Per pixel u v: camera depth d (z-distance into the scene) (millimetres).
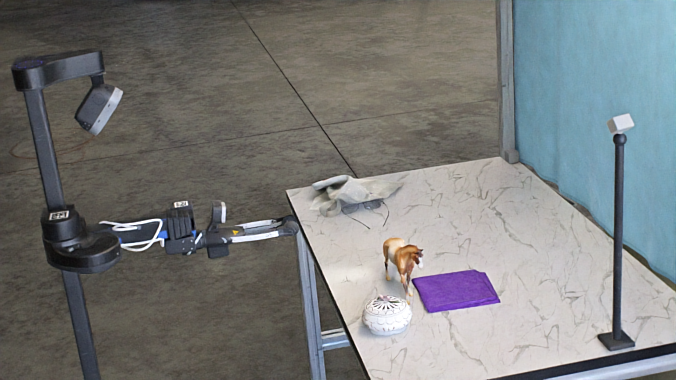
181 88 7397
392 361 2093
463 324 2215
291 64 7814
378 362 2094
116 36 9489
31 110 2125
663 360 2106
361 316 2234
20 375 3630
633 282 2333
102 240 2161
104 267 2106
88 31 9852
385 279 2459
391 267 2520
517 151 3155
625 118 1901
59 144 6316
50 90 7686
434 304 2294
